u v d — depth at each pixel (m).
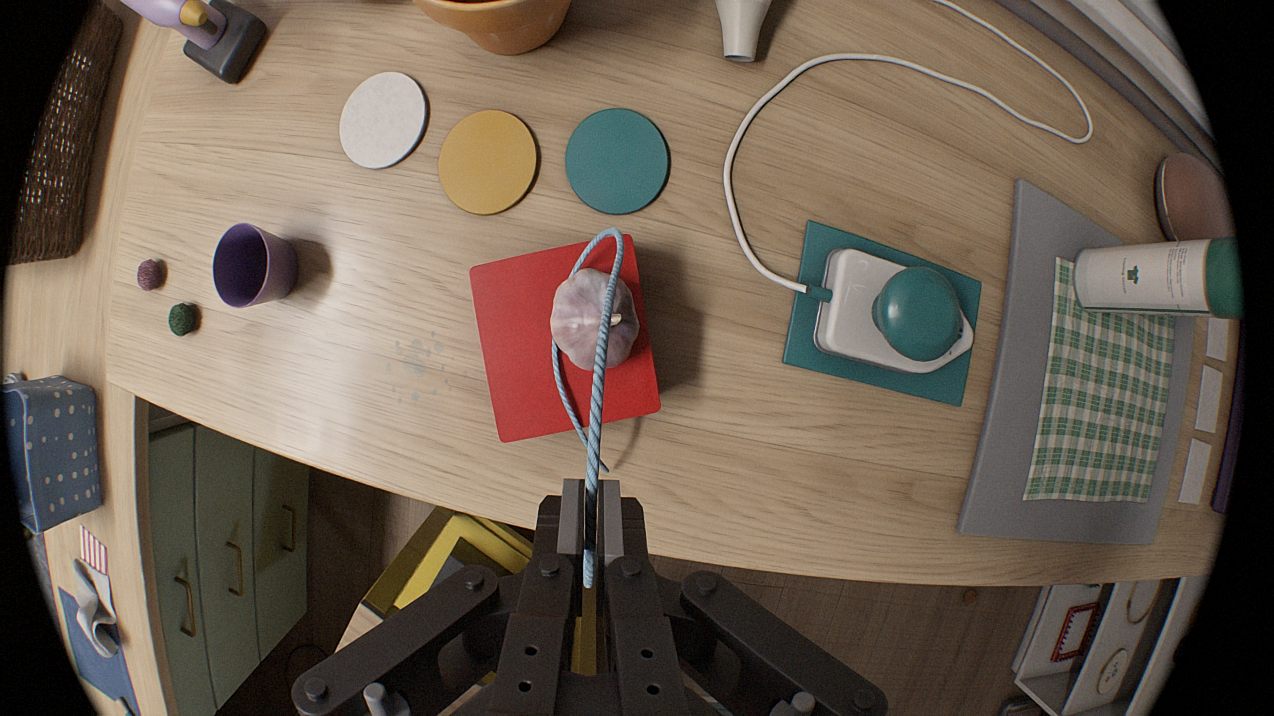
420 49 0.408
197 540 0.711
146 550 0.545
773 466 0.445
